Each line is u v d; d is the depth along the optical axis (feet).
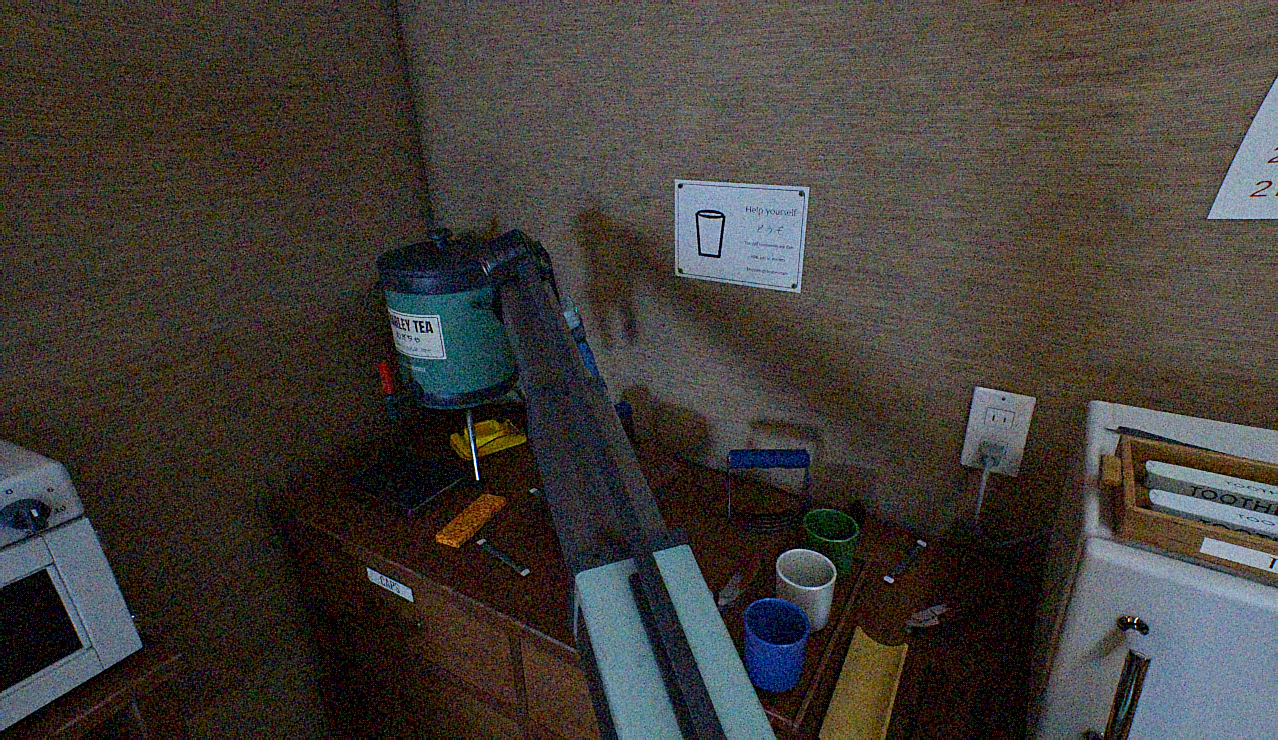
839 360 3.223
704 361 3.634
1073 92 2.414
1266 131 2.240
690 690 1.330
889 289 2.979
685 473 3.818
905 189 2.800
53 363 2.885
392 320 3.589
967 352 2.908
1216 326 2.457
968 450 3.039
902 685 2.509
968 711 2.364
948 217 2.755
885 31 2.637
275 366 3.641
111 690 2.463
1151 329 2.548
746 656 2.437
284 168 3.480
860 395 3.233
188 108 3.089
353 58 3.684
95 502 3.101
